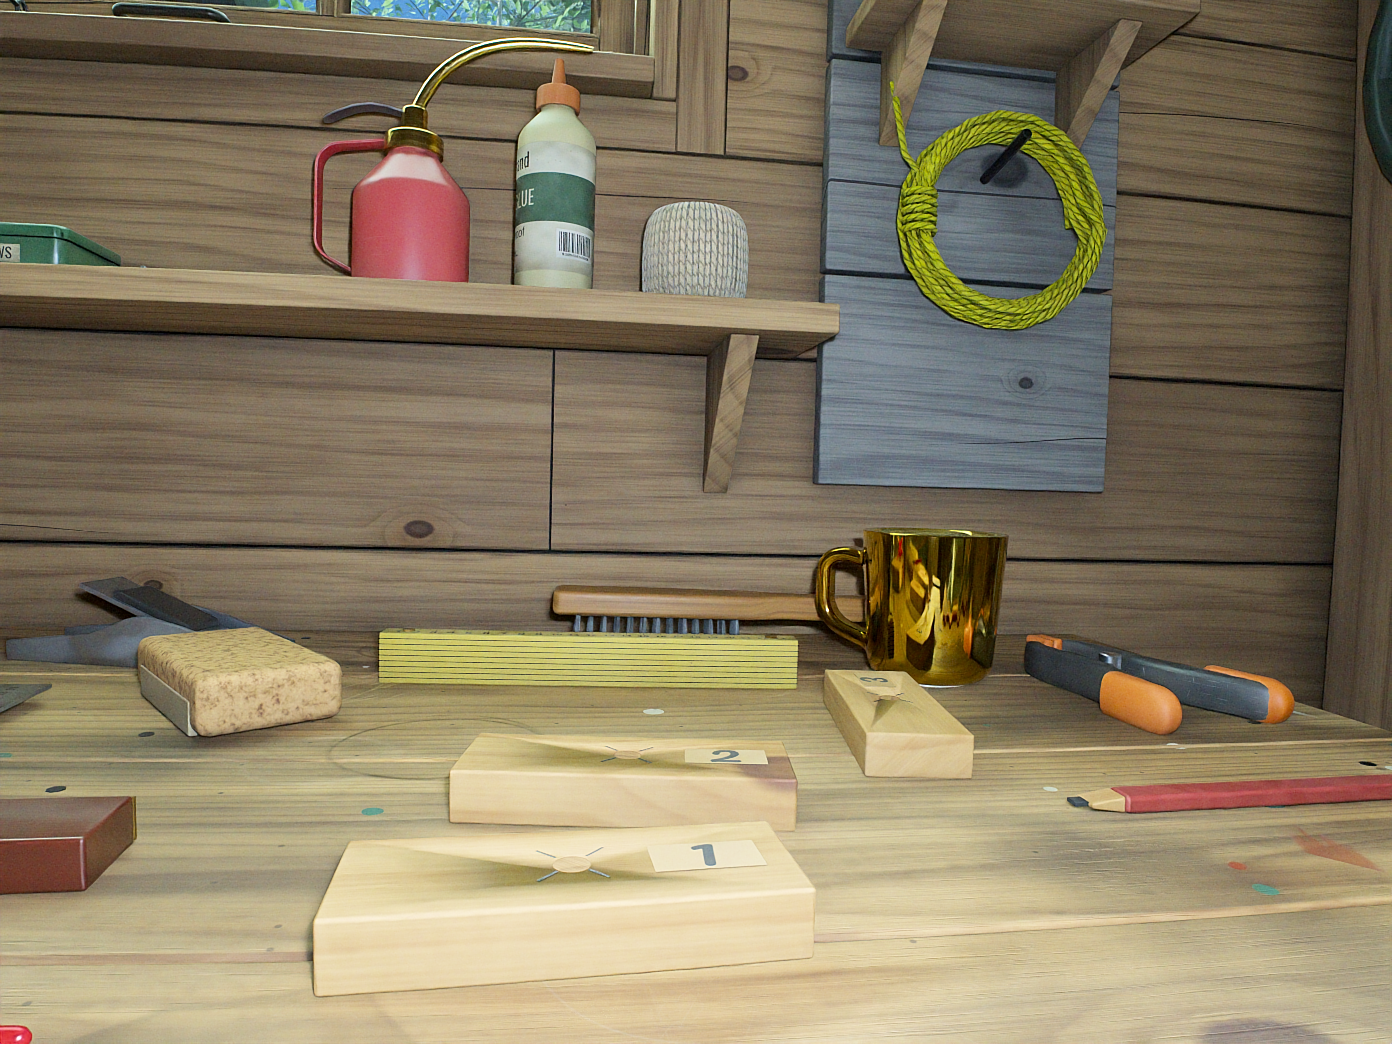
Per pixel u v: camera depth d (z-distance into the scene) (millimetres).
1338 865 277
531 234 579
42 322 602
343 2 704
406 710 436
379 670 490
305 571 663
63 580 639
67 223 625
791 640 505
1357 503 734
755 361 700
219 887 244
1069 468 720
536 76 643
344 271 654
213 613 546
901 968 214
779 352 666
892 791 341
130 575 646
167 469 645
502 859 227
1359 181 733
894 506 723
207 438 648
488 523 679
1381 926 236
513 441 679
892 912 243
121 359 636
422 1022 187
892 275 697
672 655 500
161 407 642
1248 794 325
